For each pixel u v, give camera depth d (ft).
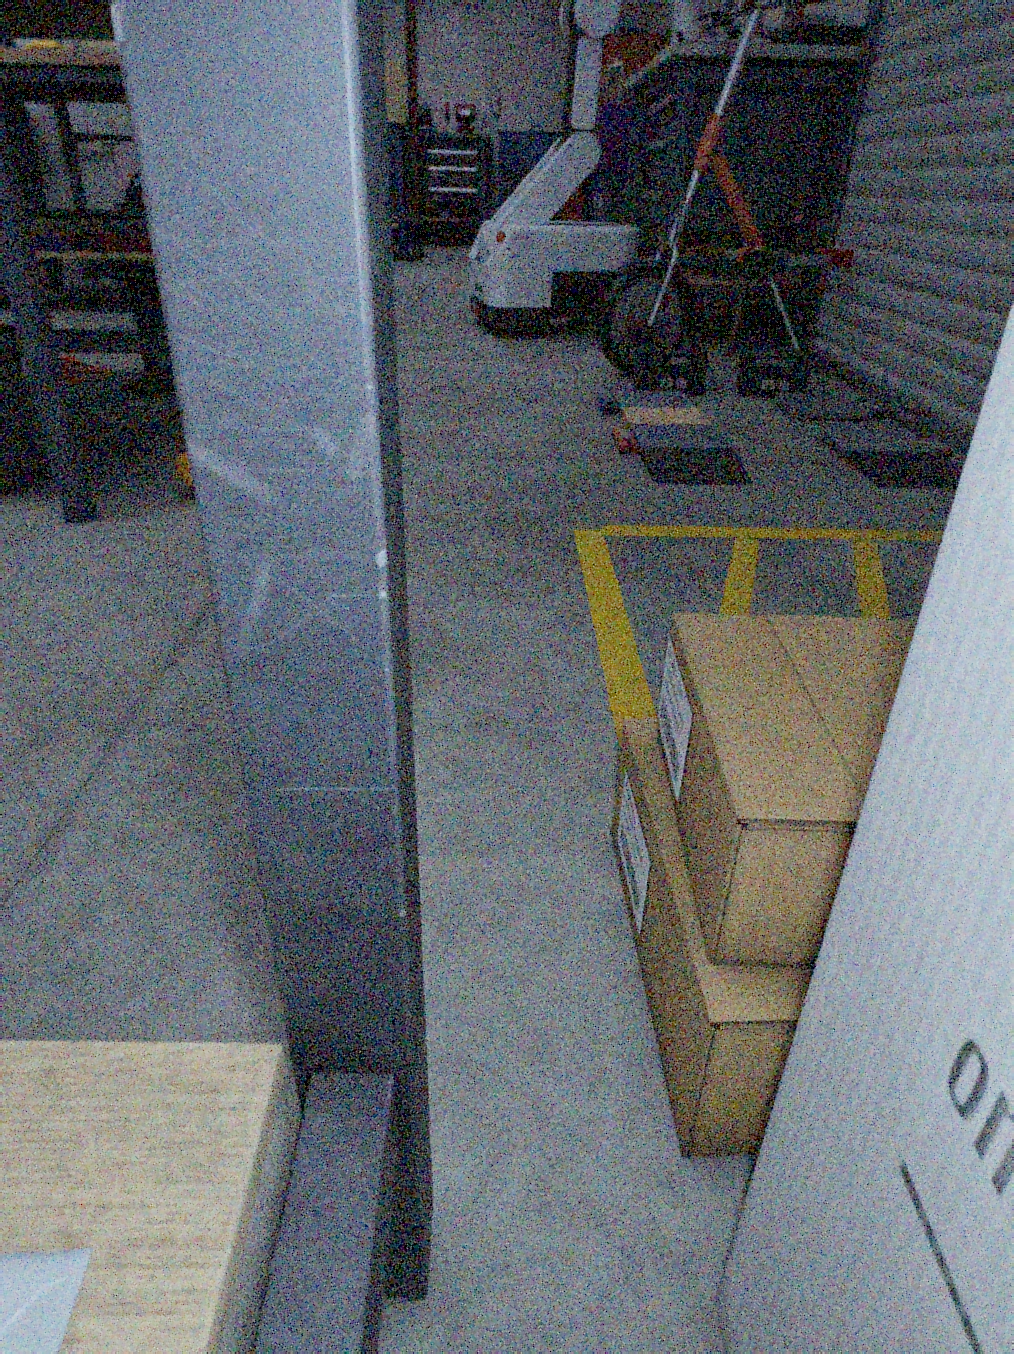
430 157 23.571
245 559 0.751
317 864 0.935
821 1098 1.030
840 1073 0.975
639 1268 1.545
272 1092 1.040
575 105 10.082
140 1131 0.981
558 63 24.113
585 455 6.145
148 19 0.558
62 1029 1.953
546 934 2.227
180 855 2.459
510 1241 1.580
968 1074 0.716
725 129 9.214
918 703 0.809
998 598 0.683
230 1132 0.982
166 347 6.376
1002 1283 0.665
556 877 2.410
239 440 0.698
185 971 2.101
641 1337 1.453
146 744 2.933
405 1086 1.138
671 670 2.067
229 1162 0.952
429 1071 1.878
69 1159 0.952
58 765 2.820
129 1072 1.045
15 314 4.221
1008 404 0.673
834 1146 0.989
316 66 0.571
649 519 4.998
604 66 19.431
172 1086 1.030
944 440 6.708
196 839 2.519
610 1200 1.647
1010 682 0.665
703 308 13.613
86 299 13.132
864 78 8.617
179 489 5.310
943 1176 0.753
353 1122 1.057
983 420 0.709
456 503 5.180
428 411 7.219
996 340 6.166
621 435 6.368
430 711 3.149
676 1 10.233
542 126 24.876
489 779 2.798
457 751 2.932
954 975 0.739
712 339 10.888
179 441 6.263
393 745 0.857
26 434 5.172
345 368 0.670
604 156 15.679
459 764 2.867
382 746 0.855
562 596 4.046
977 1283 0.698
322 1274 0.910
